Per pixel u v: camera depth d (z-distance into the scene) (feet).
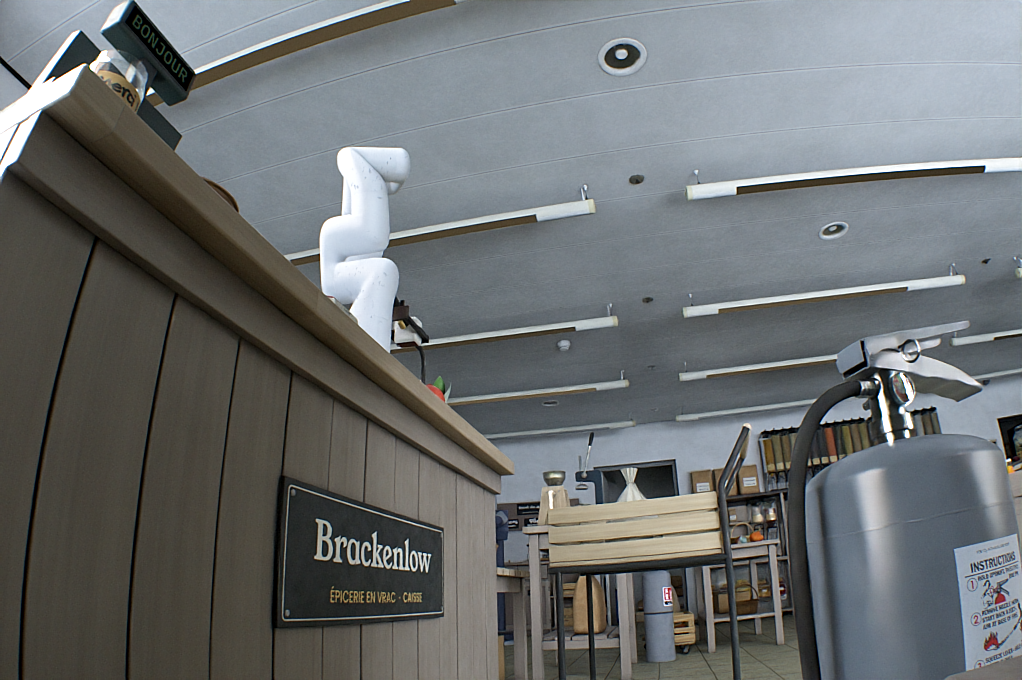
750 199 10.545
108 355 1.613
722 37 7.163
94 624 1.373
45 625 1.207
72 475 1.414
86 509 1.442
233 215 2.027
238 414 2.233
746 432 5.551
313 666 2.416
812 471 21.019
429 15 6.891
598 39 7.301
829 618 1.418
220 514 2.035
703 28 7.047
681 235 11.703
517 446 25.417
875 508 1.347
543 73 7.870
